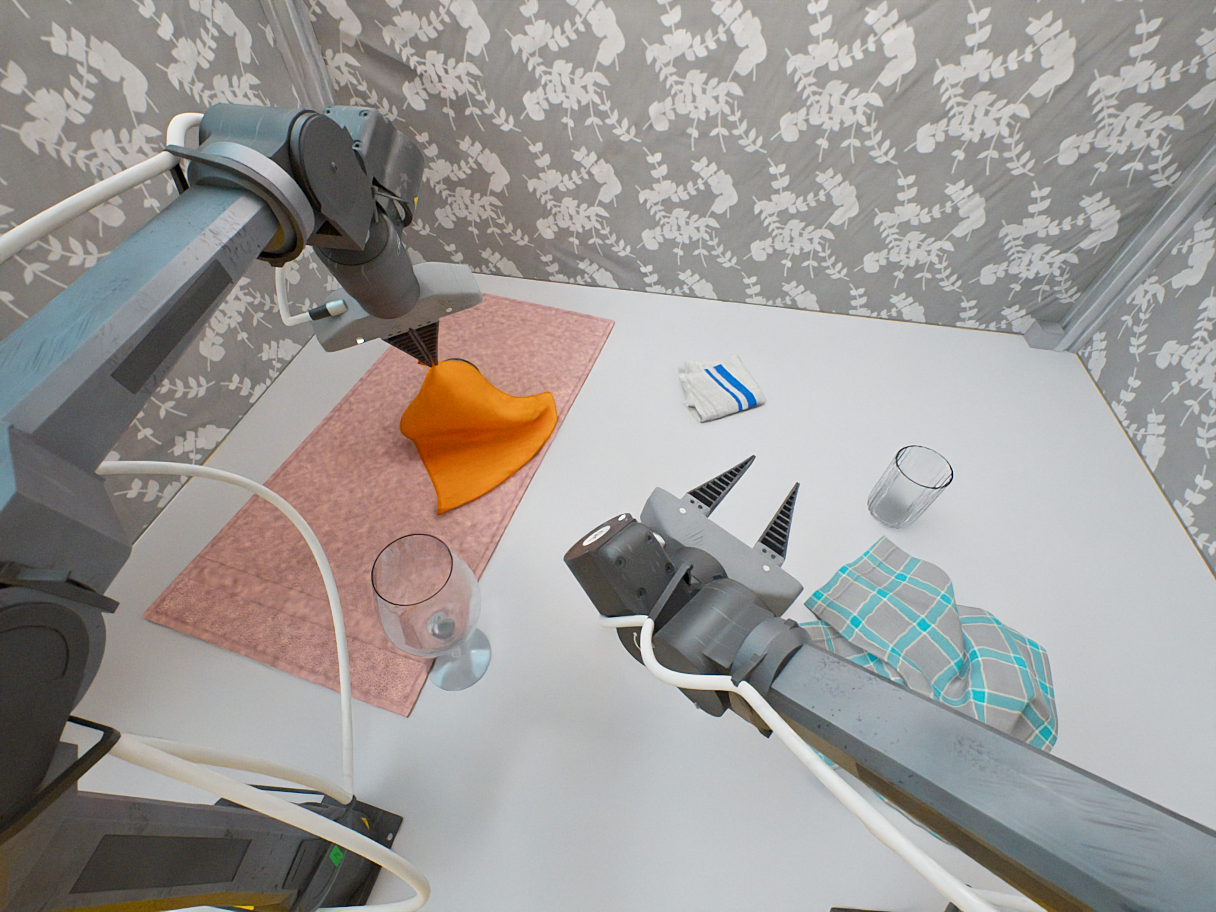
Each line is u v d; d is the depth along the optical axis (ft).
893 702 0.714
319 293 2.926
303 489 2.246
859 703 0.731
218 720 1.681
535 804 1.554
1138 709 1.759
